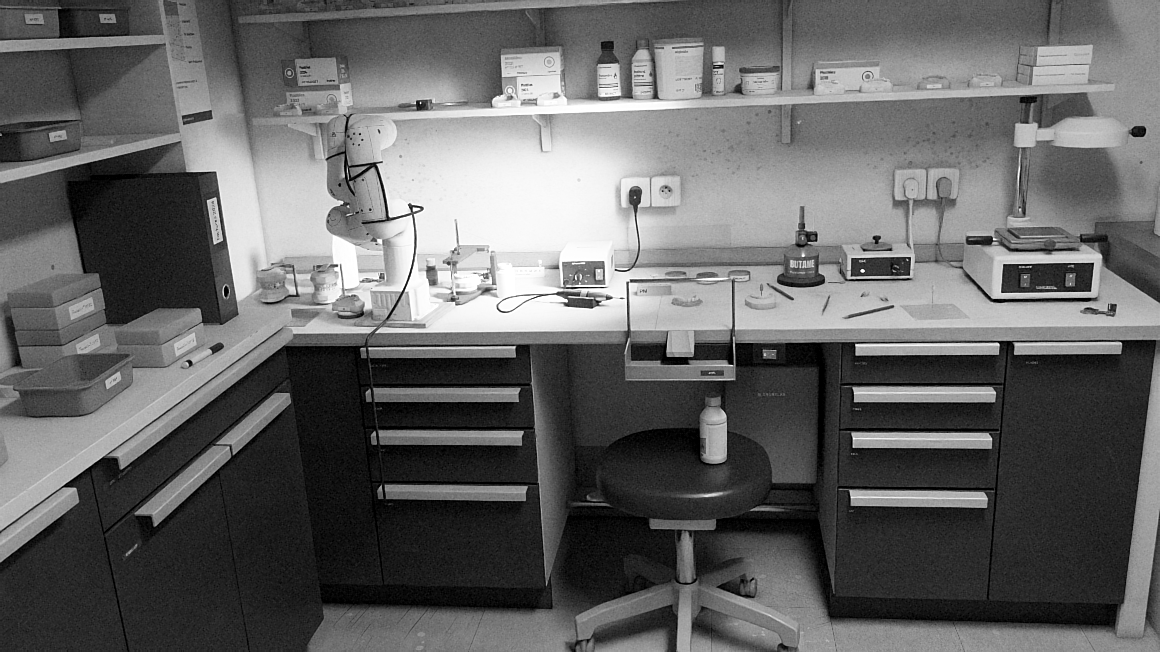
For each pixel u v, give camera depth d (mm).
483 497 2478
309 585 2404
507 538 2542
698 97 2586
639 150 2806
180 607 1831
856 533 2415
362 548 2606
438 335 2375
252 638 2110
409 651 2519
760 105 2728
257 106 2909
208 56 2710
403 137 2881
